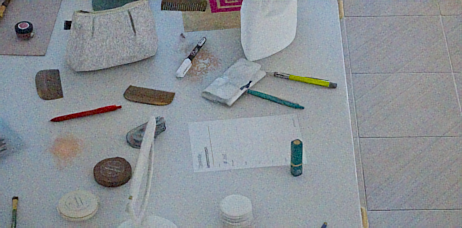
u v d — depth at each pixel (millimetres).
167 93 2681
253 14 2690
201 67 2750
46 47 2808
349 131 2580
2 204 2431
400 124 3820
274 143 2554
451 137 3771
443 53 4087
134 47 2735
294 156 2449
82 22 2677
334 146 2545
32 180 2482
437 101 3901
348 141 2556
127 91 2684
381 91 3943
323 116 2617
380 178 3639
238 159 2519
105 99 2670
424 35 4163
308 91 2681
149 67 2752
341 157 2519
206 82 2709
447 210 3535
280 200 2428
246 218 2367
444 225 3490
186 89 2692
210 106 2647
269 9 2737
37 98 2676
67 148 2552
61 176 2489
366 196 3583
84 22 2677
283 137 2568
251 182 2468
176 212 2407
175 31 2852
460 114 3852
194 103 2656
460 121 3827
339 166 2499
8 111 2645
